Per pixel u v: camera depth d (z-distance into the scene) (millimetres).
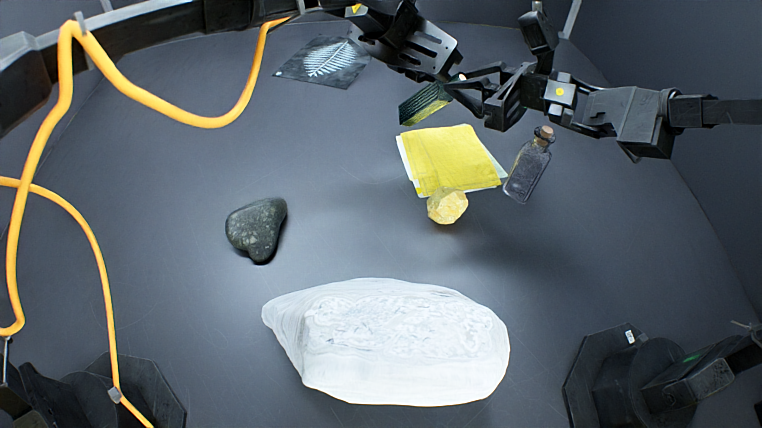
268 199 484
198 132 629
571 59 862
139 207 516
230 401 345
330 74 742
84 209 513
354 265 458
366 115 650
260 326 404
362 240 482
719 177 467
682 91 539
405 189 538
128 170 571
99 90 777
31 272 427
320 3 226
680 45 513
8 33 435
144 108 696
